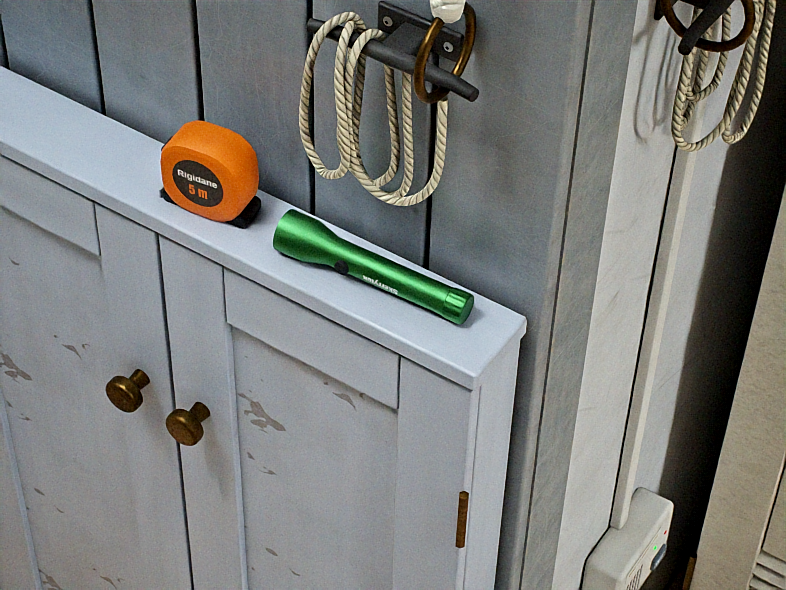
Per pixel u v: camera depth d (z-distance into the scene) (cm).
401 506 135.1
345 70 111.8
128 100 136.0
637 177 128.9
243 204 127.6
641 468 169.3
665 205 138.4
